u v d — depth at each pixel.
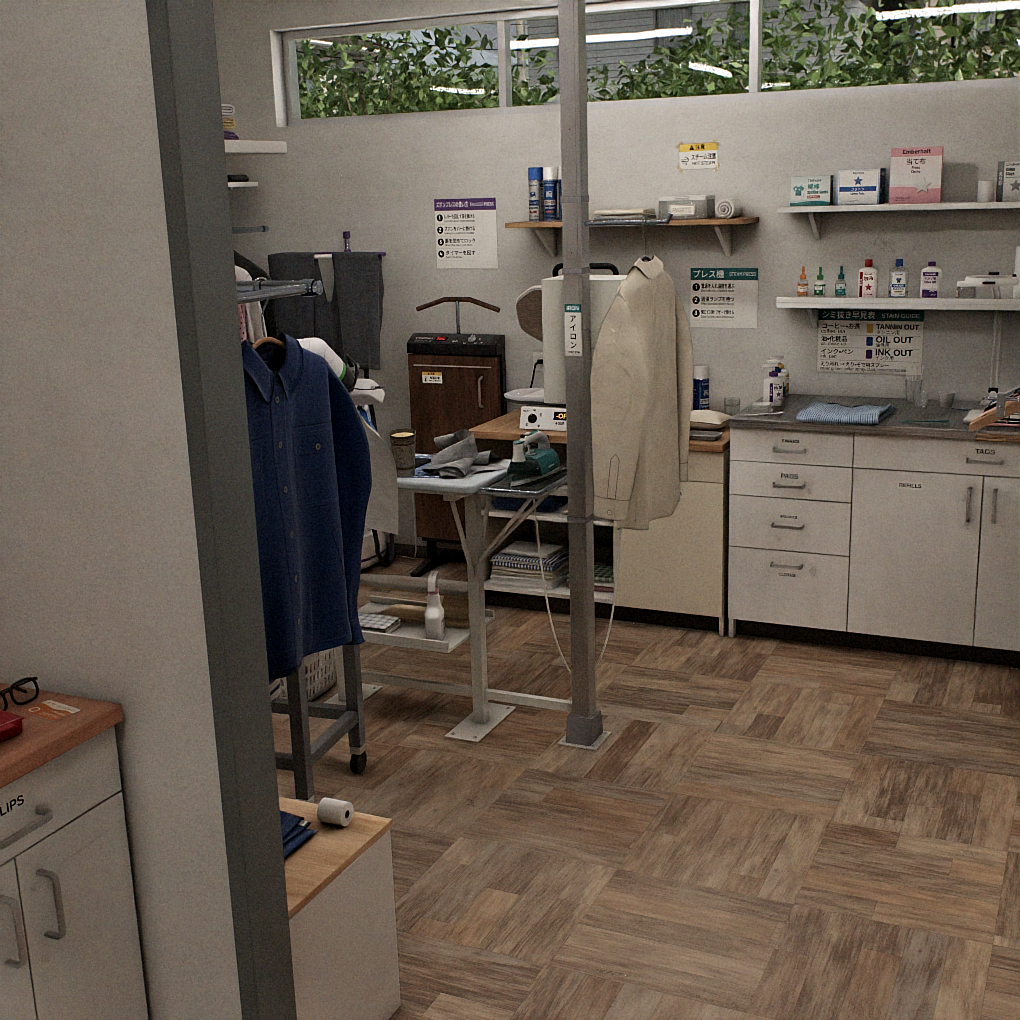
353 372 3.676
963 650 4.627
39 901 2.028
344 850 2.564
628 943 2.986
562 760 3.939
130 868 2.220
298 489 2.475
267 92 5.876
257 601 2.106
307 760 3.520
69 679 2.205
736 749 3.977
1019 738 3.992
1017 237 4.713
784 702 4.320
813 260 5.037
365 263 5.547
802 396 5.120
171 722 2.129
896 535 4.569
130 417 2.009
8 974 1.980
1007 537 4.411
